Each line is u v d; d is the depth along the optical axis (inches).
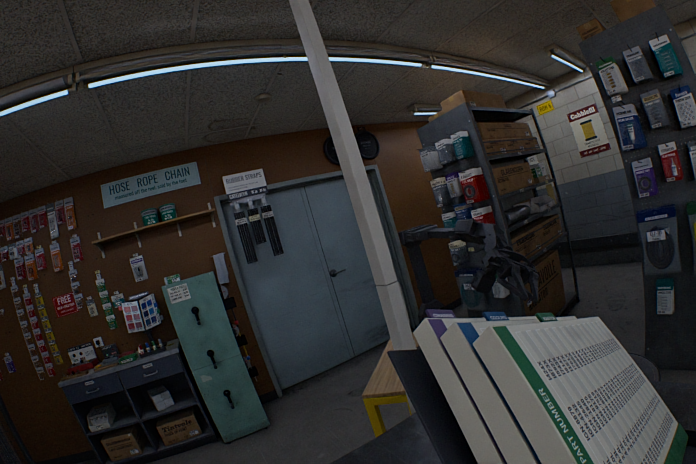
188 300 86.72
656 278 49.85
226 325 91.01
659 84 39.14
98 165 88.59
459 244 100.36
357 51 73.33
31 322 74.06
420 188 159.14
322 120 127.33
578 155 132.98
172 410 81.74
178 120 85.10
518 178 96.56
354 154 24.72
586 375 8.65
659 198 46.48
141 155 97.60
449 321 12.22
